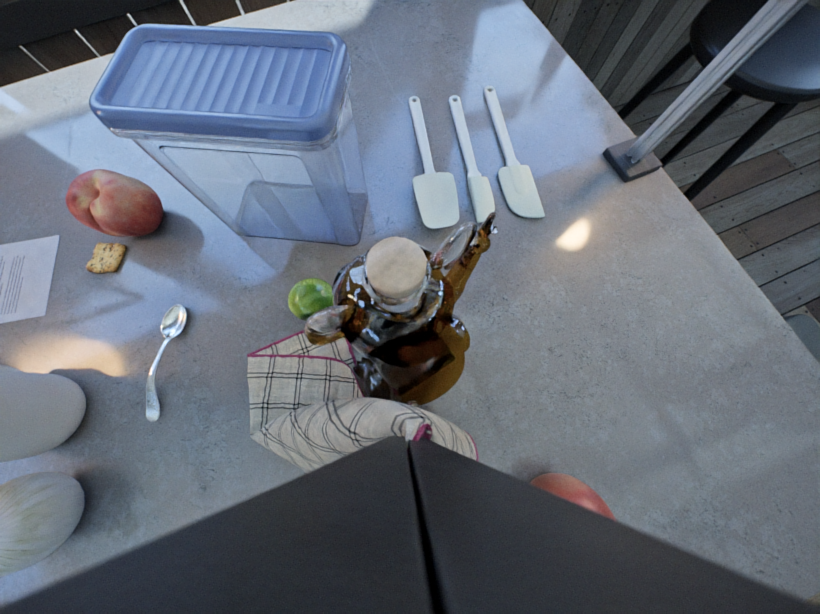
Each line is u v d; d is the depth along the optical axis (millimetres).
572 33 992
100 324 365
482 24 511
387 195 411
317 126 205
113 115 211
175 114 207
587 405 326
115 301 374
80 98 479
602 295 363
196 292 375
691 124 1449
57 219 412
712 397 326
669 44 1216
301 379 338
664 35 1160
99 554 294
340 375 337
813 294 1183
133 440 325
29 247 399
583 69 1163
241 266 384
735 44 272
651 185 408
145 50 237
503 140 425
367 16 523
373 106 460
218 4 654
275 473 313
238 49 235
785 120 1447
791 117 1452
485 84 469
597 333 349
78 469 317
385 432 113
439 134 441
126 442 325
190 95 221
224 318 364
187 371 346
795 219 1284
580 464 310
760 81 550
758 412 320
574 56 1085
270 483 310
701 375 333
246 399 336
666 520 293
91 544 297
